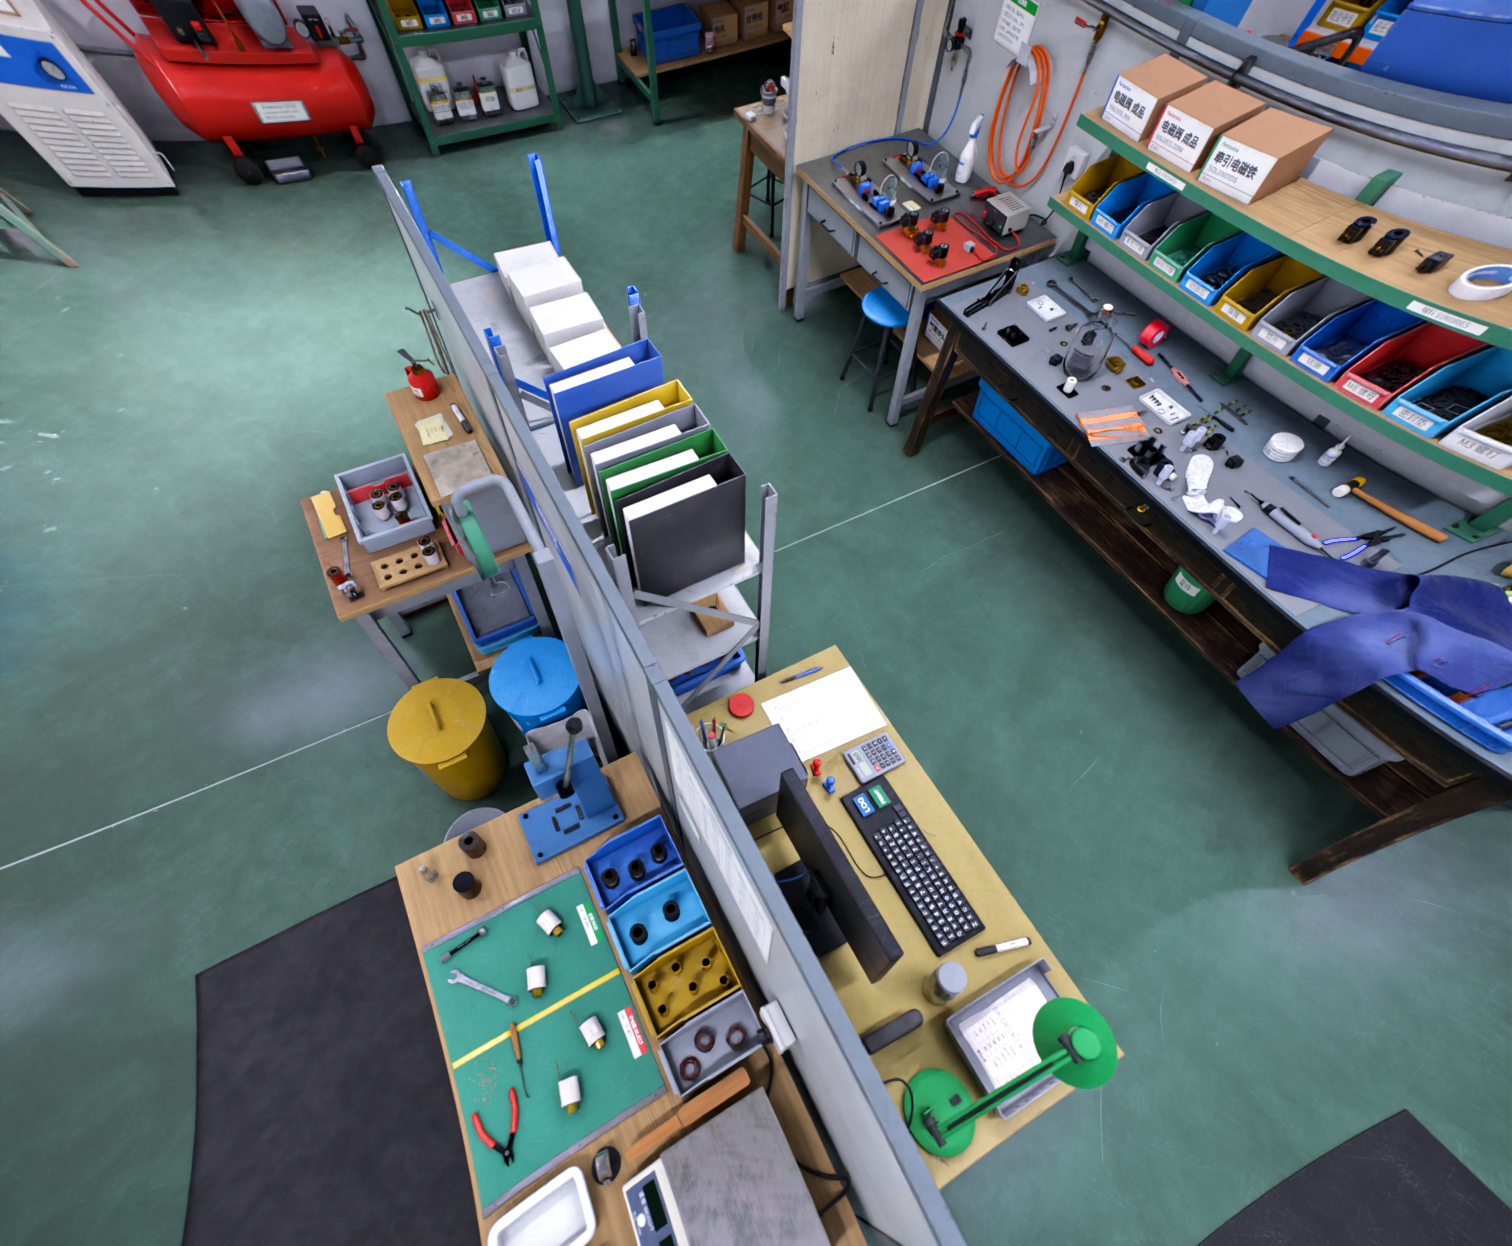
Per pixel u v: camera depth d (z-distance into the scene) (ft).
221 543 11.432
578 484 6.894
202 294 14.413
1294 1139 7.809
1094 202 9.775
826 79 11.749
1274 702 8.283
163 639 10.552
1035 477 11.236
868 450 12.636
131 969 8.454
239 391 13.142
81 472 12.080
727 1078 5.519
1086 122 9.227
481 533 5.258
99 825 9.240
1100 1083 4.684
